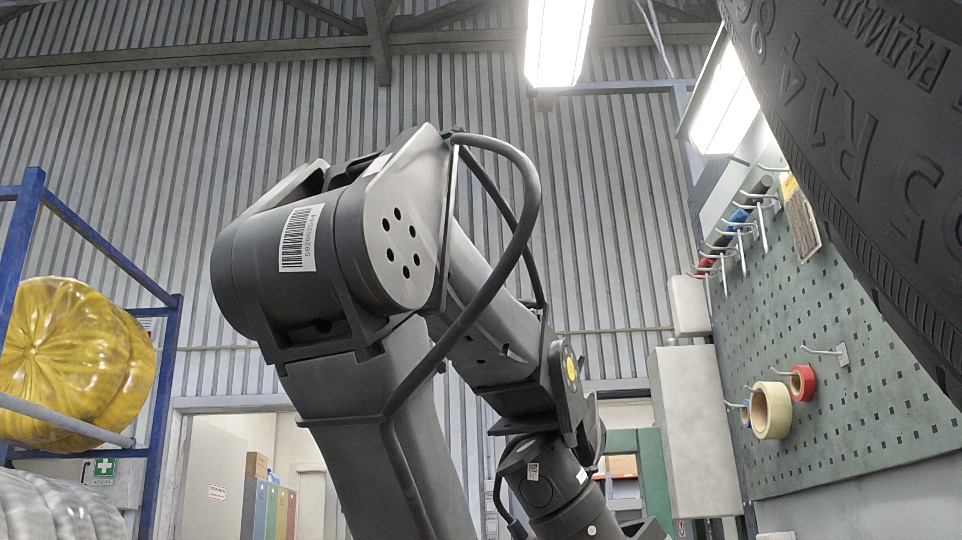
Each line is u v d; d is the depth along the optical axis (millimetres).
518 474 500
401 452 288
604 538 493
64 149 5044
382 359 292
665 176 4859
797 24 156
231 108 5168
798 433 1110
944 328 114
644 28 5017
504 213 421
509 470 490
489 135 5024
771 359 1208
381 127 5069
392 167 308
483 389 485
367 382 292
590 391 591
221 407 4217
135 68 5155
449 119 5089
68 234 4741
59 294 2255
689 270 4554
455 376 4280
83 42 5488
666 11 5141
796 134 164
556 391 492
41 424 2085
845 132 138
